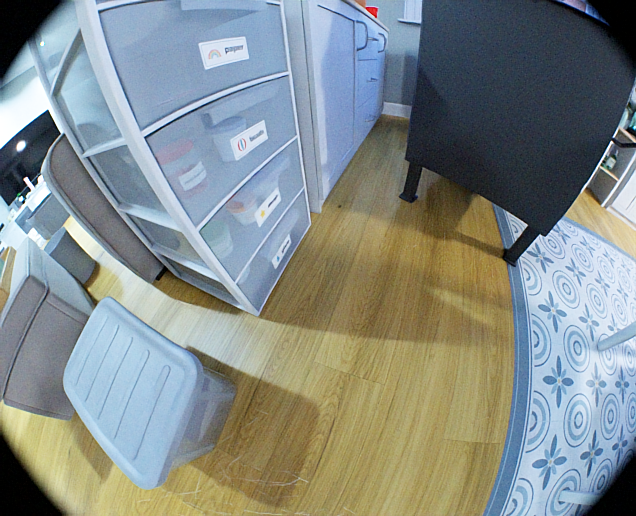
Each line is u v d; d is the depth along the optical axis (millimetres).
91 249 846
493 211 829
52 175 217
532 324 492
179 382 265
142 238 483
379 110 1411
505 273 623
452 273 644
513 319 517
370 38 677
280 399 452
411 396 436
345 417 420
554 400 326
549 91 242
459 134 525
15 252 263
